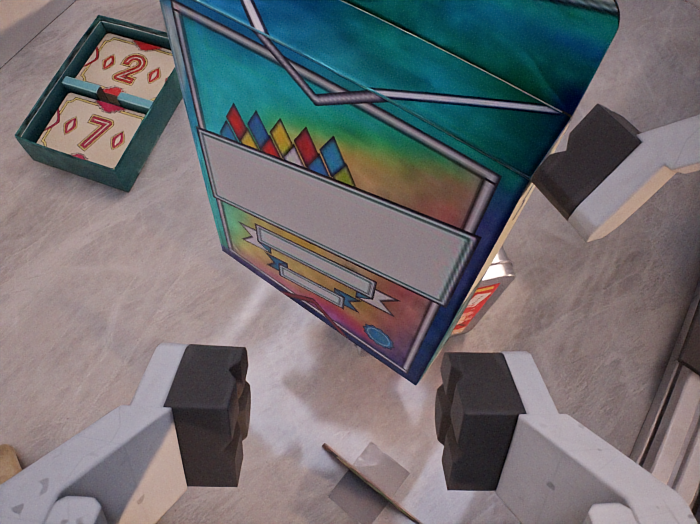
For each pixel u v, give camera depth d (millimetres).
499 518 376
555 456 71
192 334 408
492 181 99
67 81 449
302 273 185
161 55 477
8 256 419
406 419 397
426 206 116
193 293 419
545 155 95
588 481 67
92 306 410
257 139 139
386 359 194
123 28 471
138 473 72
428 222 120
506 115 100
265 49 111
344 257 157
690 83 536
